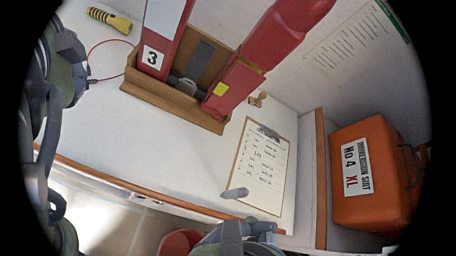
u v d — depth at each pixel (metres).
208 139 0.576
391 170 0.489
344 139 0.685
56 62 0.110
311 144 0.740
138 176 0.444
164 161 0.488
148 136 0.492
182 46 0.464
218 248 0.133
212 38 0.431
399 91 0.607
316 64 0.617
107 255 0.964
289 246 0.616
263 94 0.672
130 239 1.058
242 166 0.592
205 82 0.561
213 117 0.585
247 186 0.573
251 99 0.714
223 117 0.621
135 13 0.595
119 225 1.059
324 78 0.660
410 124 0.725
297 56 0.612
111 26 0.558
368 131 0.606
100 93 0.470
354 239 0.634
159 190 0.455
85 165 0.382
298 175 0.732
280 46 0.338
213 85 0.495
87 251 0.919
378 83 0.610
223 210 0.514
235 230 0.123
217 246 0.137
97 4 0.561
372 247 0.676
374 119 0.599
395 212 0.425
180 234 1.203
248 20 0.545
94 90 0.464
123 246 1.024
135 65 0.498
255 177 0.600
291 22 0.295
